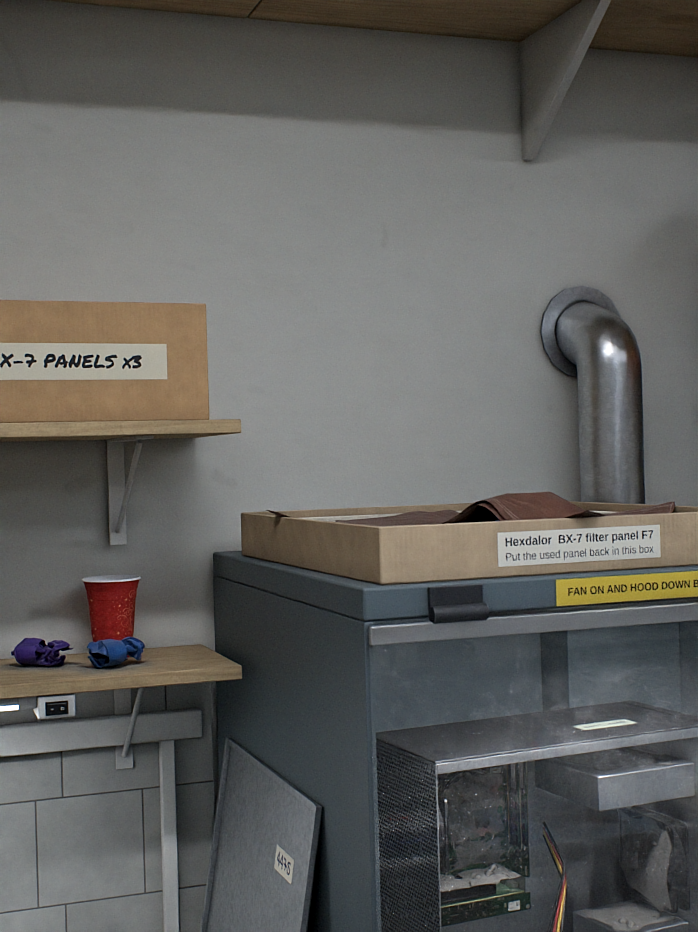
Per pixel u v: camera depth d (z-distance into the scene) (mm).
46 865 1874
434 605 1363
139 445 1728
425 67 2079
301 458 2010
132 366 1680
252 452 1985
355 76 2040
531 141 2103
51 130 1887
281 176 2001
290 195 2005
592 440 2053
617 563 1460
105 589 1814
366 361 2046
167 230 1942
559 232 2158
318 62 2020
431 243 2082
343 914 1431
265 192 1992
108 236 1914
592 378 2051
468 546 1396
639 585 1450
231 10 1944
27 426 1619
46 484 1884
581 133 2171
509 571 1413
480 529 1401
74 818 1887
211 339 1964
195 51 1957
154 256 1936
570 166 2165
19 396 1629
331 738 1452
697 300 2245
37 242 1880
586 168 2174
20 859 1862
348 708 1396
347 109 2036
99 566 1909
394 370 2061
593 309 2108
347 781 1406
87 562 1903
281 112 2001
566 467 2162
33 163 1878
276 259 1998
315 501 2018
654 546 1476
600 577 1434
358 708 1366
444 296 2090
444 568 1387
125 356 1677
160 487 1938
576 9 1959
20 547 1872
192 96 1955
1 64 1864
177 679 1711
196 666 1742
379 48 2054
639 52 2208
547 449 2150
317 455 2019
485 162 2114
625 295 2199
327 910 1483
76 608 1898
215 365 1966
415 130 2073
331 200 2027
